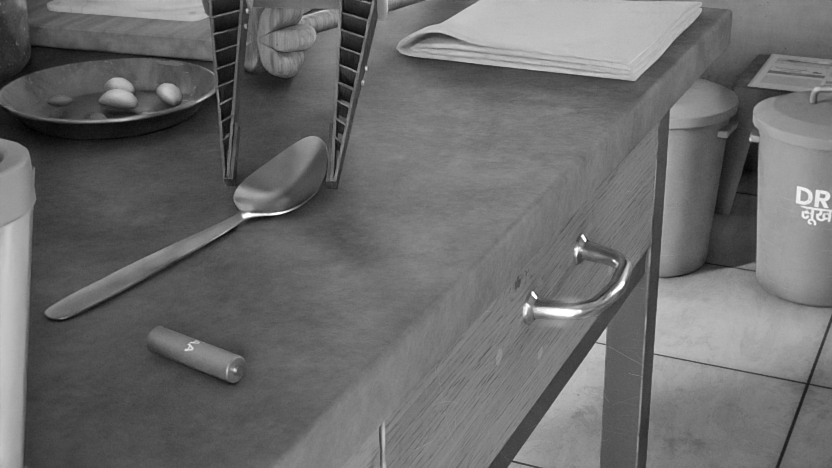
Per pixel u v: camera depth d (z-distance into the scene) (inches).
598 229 35.38
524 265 24.87
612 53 33.10
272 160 25.92
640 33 34.89
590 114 30.25
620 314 43.01
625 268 32.22
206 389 18.60
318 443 17.78
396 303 21.11
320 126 29.68
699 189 93.01
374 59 34.96
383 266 22.47
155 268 22.37
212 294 21.52
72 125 28.42
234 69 25.97
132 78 32.58
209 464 16.80
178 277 22.16
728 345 85.95
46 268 22.57
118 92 30.67
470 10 38.20
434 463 26.54
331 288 21.67
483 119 30.00
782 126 87.02
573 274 33.81
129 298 21.42
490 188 25.88
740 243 101.53
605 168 29.13
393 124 29.75
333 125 25.33
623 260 32.66
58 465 16.82
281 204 25.09
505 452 31.35
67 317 20.69
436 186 26.02
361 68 25.88
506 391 30.17
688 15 37.75
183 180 26.53
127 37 35.49
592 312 30.44
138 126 28.79
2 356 13.30
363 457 23.19
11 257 12.94
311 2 27.84
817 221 88.01
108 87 31.72
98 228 24.22
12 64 33.05
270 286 21.77
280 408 18.08
